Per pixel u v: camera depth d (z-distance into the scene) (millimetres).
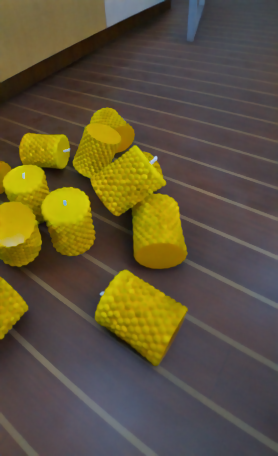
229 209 397
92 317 310
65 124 632
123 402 246
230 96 636
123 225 402
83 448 223
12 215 334
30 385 266
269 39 892
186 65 798
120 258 362
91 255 371
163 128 571
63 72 870
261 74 703
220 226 378
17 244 314
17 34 651
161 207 342
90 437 228
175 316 247
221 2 1358
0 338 287
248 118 561
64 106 697
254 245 349
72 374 269
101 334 295
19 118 681
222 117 575
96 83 777
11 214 335
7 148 589
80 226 340
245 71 726
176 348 275
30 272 363
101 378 263
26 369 277
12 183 392
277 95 616
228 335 276
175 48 914
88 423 237
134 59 880
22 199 386
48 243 395
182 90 685
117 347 283
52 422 240
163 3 1280
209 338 277
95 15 844
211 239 365
